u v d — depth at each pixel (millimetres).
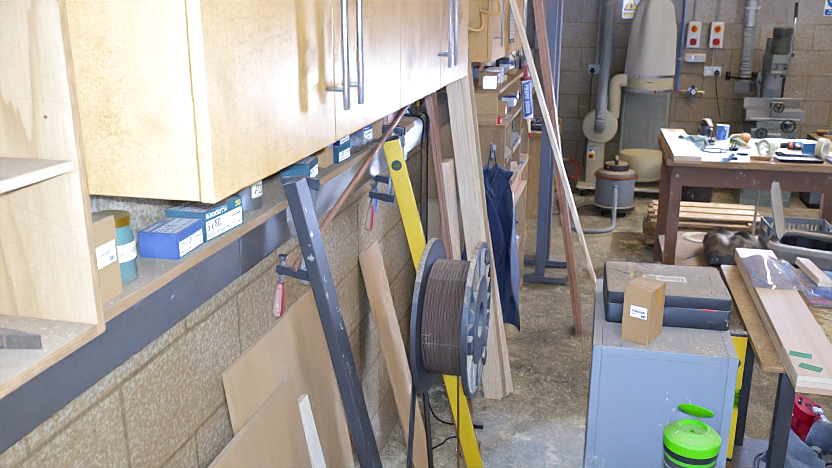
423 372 2136
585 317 4499
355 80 1479
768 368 1955
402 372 2863
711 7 7042
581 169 7716
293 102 1190
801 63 6999
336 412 2323
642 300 1995
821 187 4436
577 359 3970
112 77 948
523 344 4143
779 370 1950
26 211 939
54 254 947
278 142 1144
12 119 908
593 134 7158
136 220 1357
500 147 3535
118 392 1339
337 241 2430
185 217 1372
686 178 4595
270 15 1088
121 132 966
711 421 2006
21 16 868
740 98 7197
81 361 1077
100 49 941
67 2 934
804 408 3188
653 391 2020
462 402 2593
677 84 7238
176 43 916
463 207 3330
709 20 7076
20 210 941
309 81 1248
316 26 1262
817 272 2444
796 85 7058
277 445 1884
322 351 2248
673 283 2193
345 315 2560
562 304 4692
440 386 3689
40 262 955
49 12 859
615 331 2105
